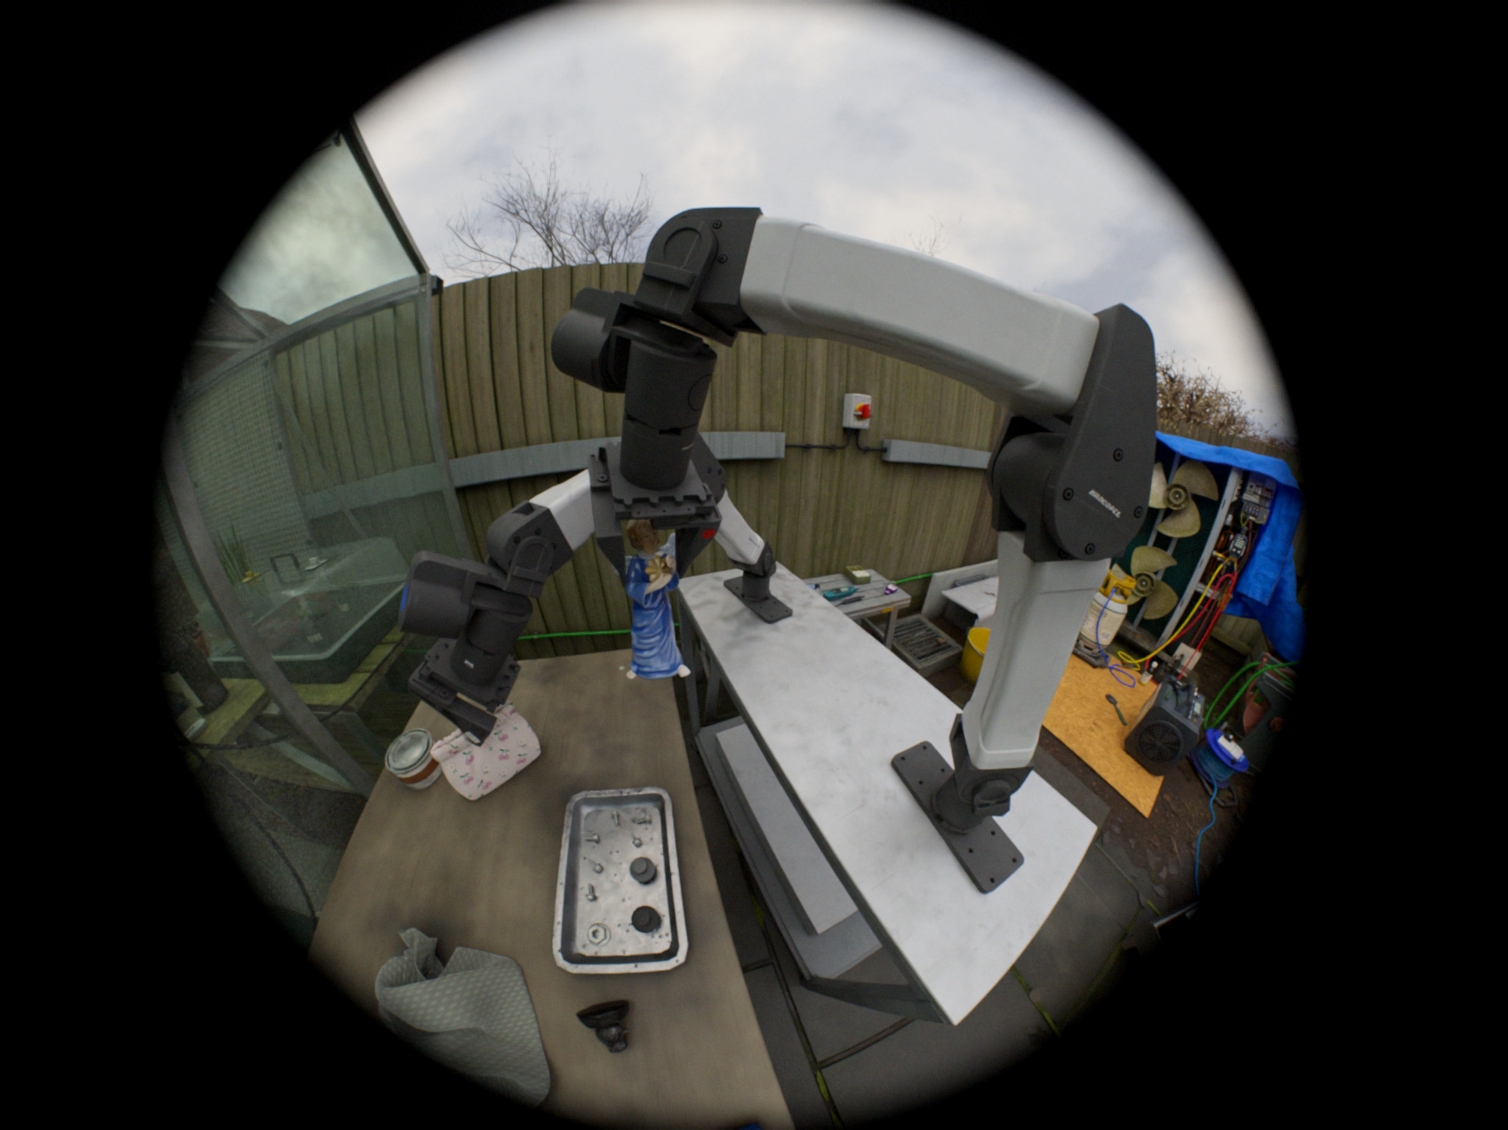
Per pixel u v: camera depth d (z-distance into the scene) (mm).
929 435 1447
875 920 183
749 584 683
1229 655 834
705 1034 106
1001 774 186
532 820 280
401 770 257
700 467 397
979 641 1433
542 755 368
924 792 287
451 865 202
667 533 1307
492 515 1063
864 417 1201
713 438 1122
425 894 162
